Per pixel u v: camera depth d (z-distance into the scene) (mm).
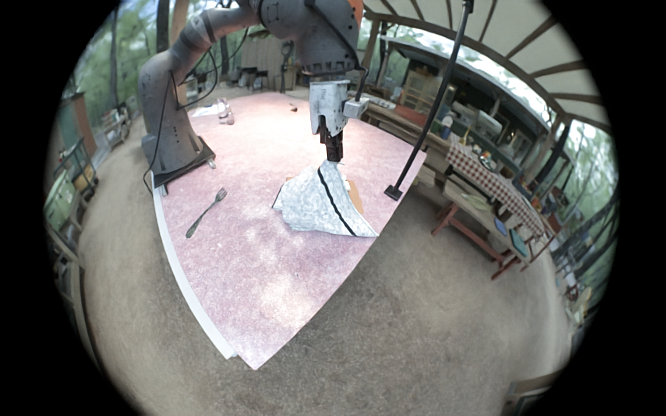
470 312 864
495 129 2133
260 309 265
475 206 1109
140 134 1925
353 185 578
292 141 742
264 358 195
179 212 363
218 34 251
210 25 201
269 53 4023
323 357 645
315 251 385
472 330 741
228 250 335
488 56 1332
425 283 1060
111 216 697
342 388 507
